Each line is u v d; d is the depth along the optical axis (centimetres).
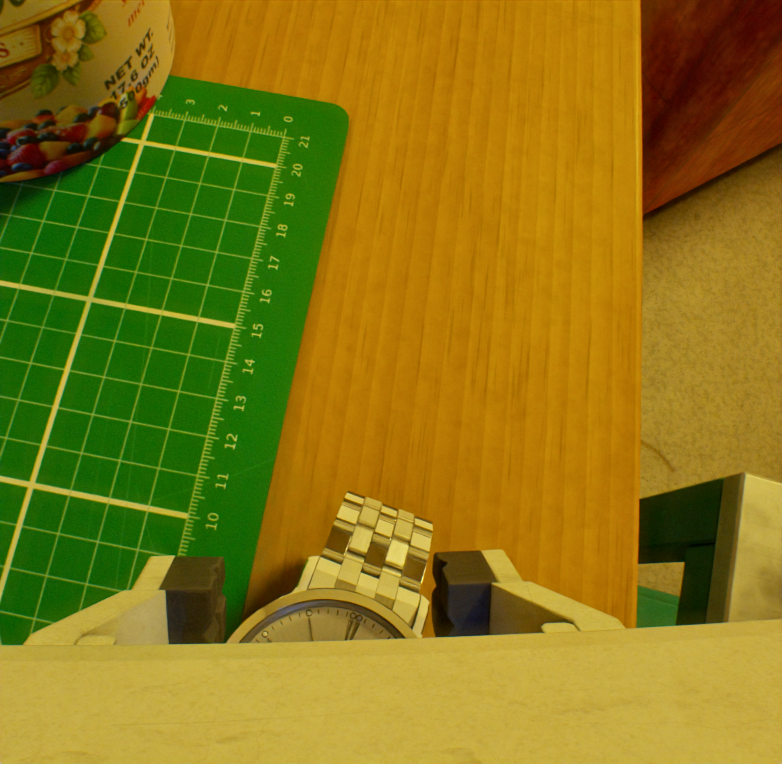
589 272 19.1
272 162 19.1
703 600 28.0
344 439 17.2
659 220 118.6
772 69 80.5
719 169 112.8
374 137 19.9
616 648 8.6
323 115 19.6
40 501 15.9
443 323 18.3
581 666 8.2
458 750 6.8
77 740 6.7
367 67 20.7
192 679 7.8
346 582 11.9
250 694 7.6
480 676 8.0
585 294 18.9
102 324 17.3
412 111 20.3
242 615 15.7
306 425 17.2
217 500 16.2
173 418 16.7
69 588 15.4
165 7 18.1
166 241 18.1
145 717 7.1
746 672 8.1
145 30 17.0
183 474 16.3
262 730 7.0
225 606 13.7
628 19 22.0
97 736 6.8
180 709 7.3
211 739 6.8
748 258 117.7
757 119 97.3
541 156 20.1
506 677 8.0
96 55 15.7
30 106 15.6
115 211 18.3
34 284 17.5
